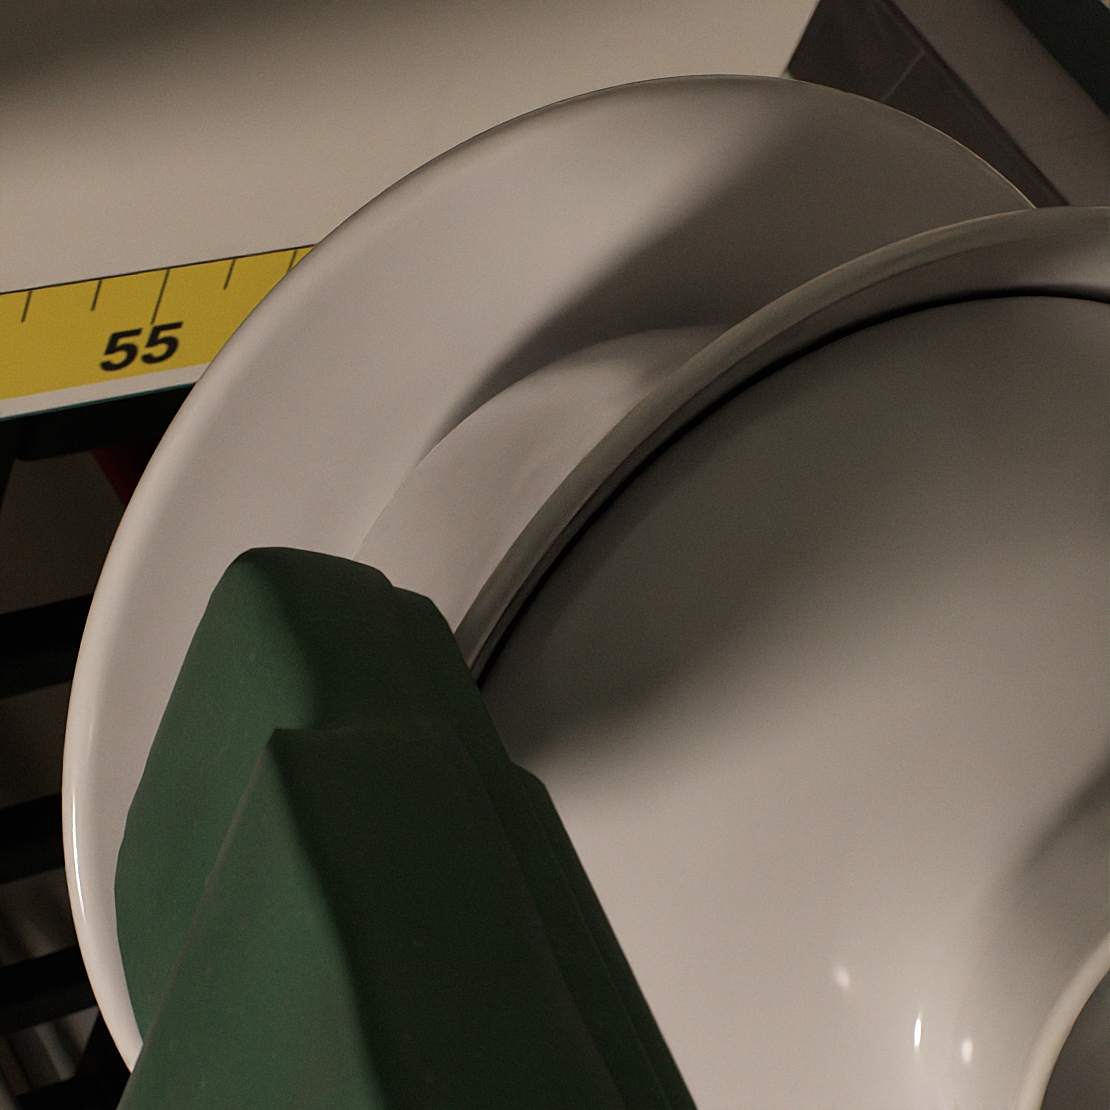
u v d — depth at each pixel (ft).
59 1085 3.638
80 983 3.320
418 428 0.686
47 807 3.020
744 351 0.520
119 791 0.646
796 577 0.537
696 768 0.534
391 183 1.176
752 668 0.534
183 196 1.108
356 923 0.376
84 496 3.719
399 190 0.630
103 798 0.641
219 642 0.488
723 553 0.536
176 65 1.045
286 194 1.143
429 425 0.688
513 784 0.436
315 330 0.635
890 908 0.546
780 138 0.683
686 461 0.540
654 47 1.201
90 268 1.112
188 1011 0.421
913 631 0.542
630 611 0.534
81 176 1.066
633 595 0.534
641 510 0.537
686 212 0.689
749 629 0.535
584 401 0.623
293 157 1.127
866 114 0.687
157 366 1.186
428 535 0.628
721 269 0.709
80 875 0.642
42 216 1.072
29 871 3.016
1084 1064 0.573
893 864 0.544
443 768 0.423
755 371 0.541
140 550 0.624
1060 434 0.563
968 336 0.561
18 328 1.115
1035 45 2.198
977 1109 0.530
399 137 1.154
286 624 0.465
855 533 0.541
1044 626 0.553
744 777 0.534
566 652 0.533
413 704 0.445
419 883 0.389
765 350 0.531
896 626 0.541
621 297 0.701
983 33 2.183
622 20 1.174
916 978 0.550
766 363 0.541
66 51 1.008
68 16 0.994
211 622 0.496
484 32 1.130
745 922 0.539
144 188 1.091
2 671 2.671
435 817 0.408
